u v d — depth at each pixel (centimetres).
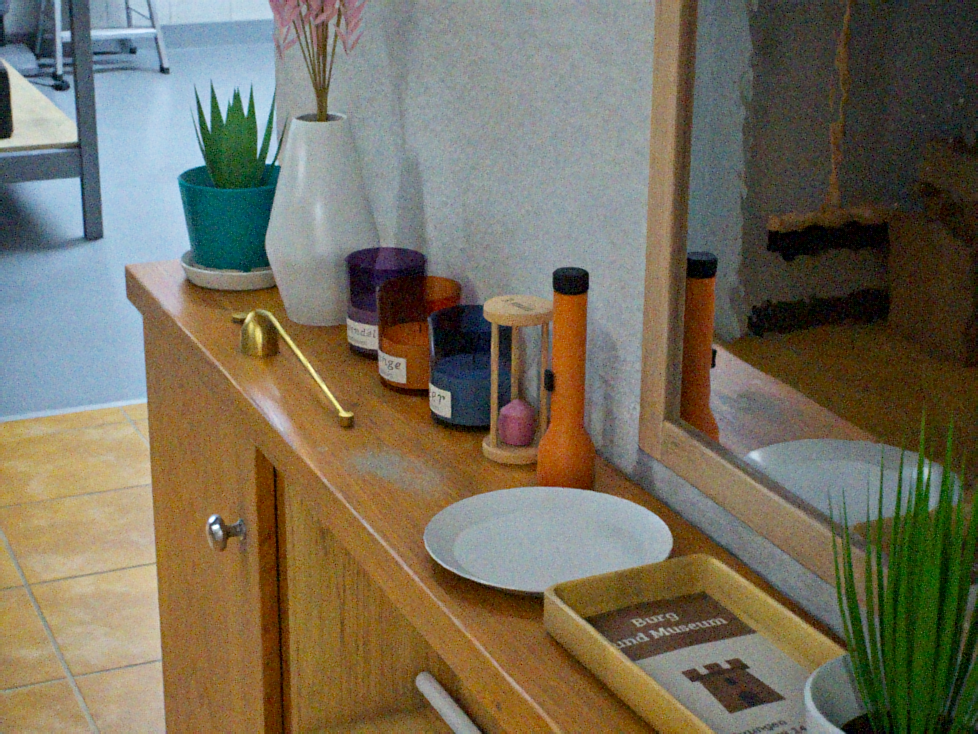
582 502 132.8
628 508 131.2
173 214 495.1
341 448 144.6
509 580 121.9
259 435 153.4
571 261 147.9
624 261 139.5
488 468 141.1
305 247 169.4
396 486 137.6
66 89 655.0
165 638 205.1
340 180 169.3
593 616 116.0
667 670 109.5
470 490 137.0
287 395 155.8
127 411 354.7
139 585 283.9
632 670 105.5
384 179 184.5
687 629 114.2
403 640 171.3
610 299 142.5
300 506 162.5
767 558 125.9
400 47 175.9
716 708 105.3
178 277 188.2
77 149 464.1
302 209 169.2
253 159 183.9
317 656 168.0
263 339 165.1
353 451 144.1
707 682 108.0
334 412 152.1
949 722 90.2
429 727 170.9
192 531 186.6
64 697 251.3
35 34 708.3
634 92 134.7
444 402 147.7
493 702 112.8
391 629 170.4
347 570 166.5
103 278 438.3
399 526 130.8
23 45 693.9
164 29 733.8
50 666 259.5
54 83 654.8
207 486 178.4
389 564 127.3
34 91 526.5
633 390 140.9
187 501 186.9
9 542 298.2
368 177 188.7
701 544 128.4
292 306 173.6
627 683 106.2
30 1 709.2
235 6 742.8
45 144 463.0
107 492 317.7
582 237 145.5
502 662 112.1
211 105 186.6
